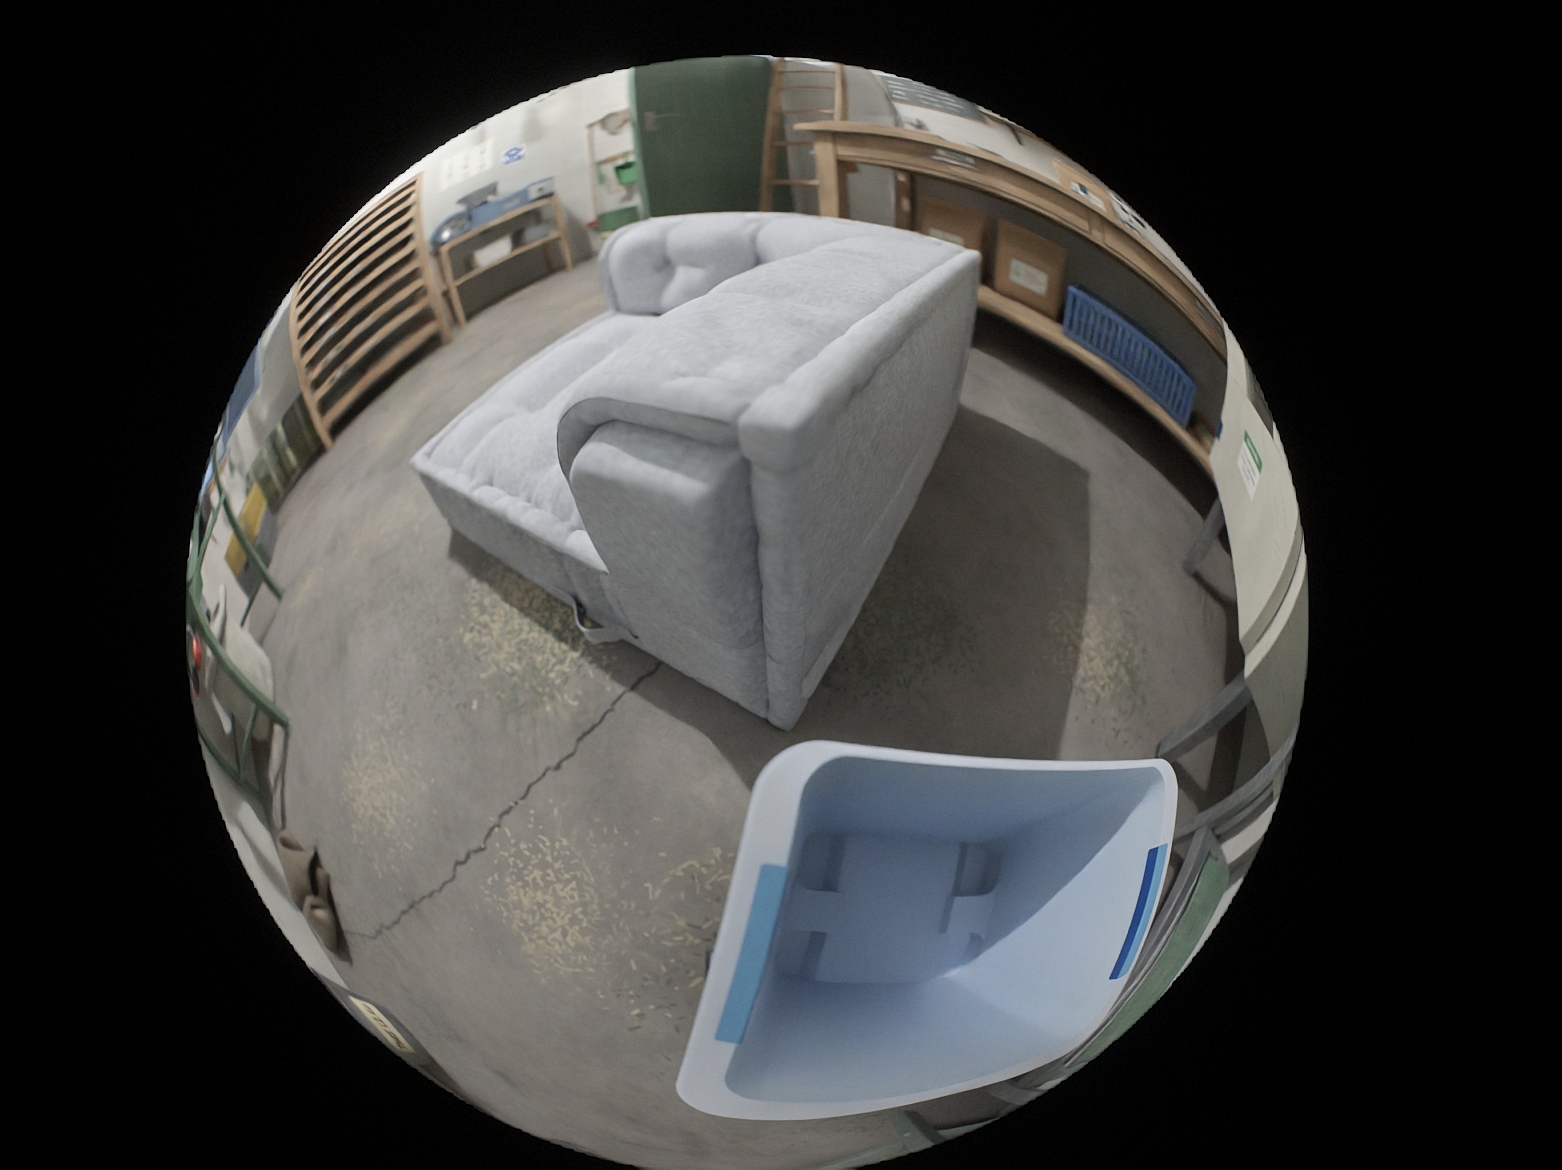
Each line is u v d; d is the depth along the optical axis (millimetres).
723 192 1178
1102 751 512
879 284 348
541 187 1328
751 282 349
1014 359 1115
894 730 577
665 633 525
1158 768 194
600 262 779
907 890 448
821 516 333
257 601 896
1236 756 387
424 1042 206
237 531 486
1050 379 1063
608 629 596
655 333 300
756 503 264
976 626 644
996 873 426
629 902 479
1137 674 564
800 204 1425
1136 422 987
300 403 1085
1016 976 260
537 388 724
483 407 719
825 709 600
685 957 437
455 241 1271
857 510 400
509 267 2024
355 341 1379
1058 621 634
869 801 324
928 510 765
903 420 393
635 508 291
